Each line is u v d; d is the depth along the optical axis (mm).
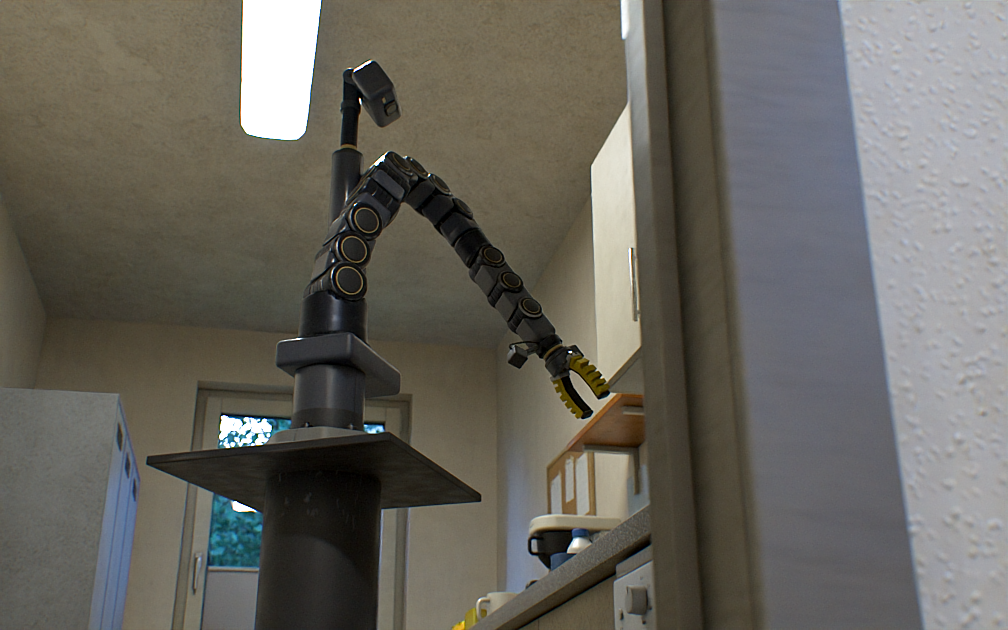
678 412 633
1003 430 600
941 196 647
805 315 589
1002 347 618
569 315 4524
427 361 5768
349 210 1761
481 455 5645
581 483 4136
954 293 625
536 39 3469
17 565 3826
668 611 605
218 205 4450
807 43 653
